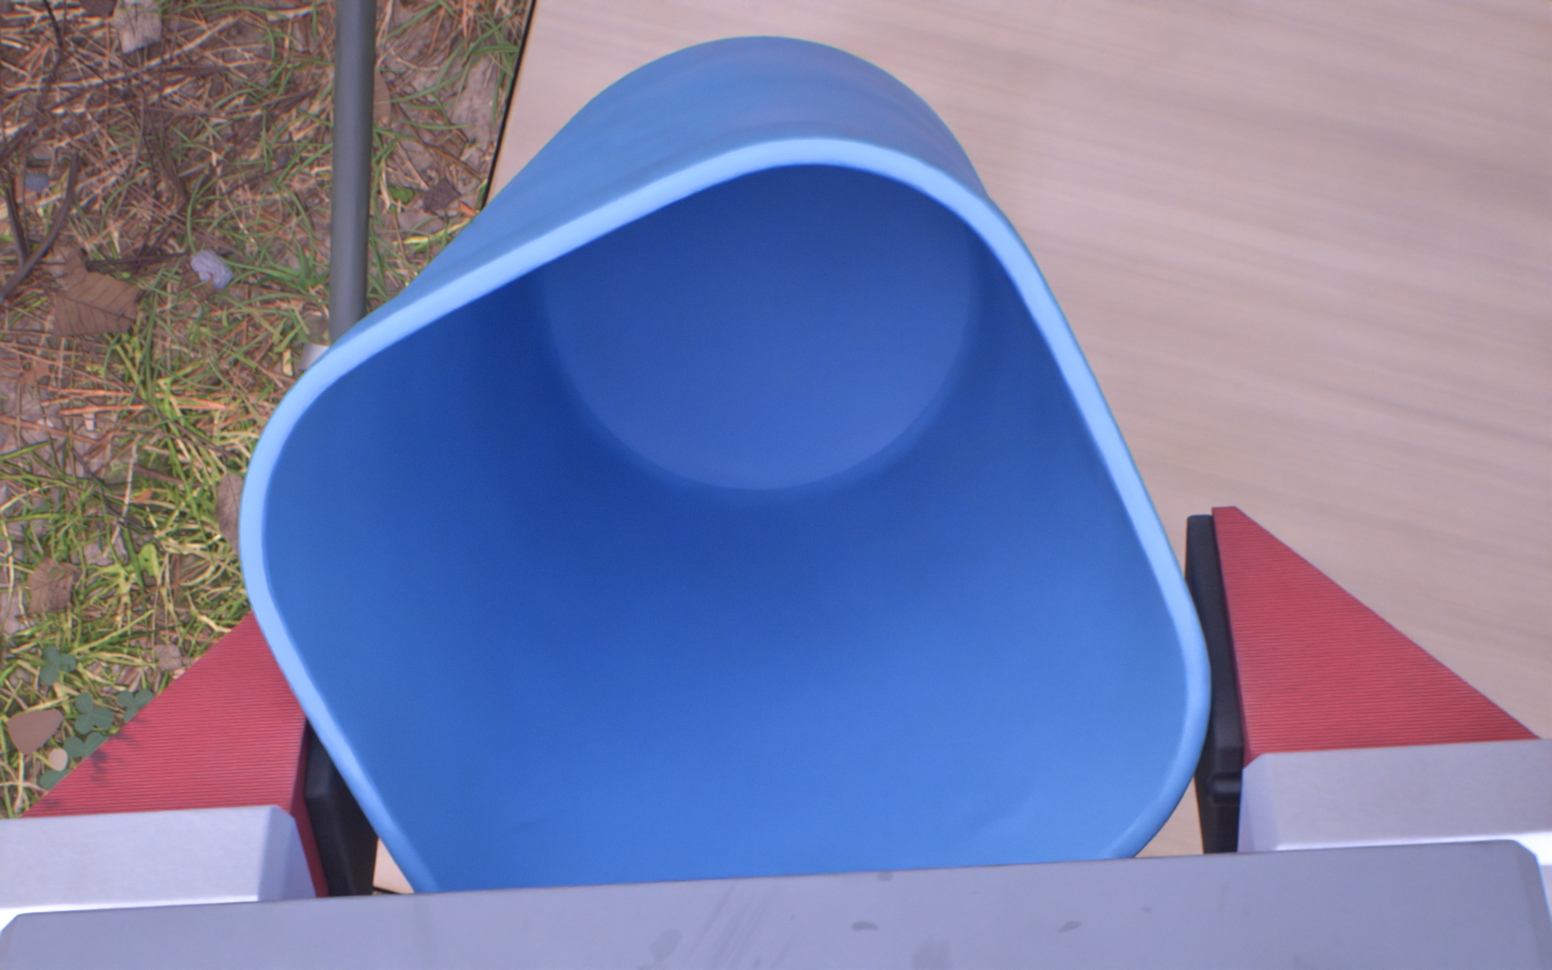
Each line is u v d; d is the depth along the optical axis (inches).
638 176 8.54
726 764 10.89
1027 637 10.52
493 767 10.14
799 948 7.82
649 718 11.11
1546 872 8.30
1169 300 14.62
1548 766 8.42
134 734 9.27
